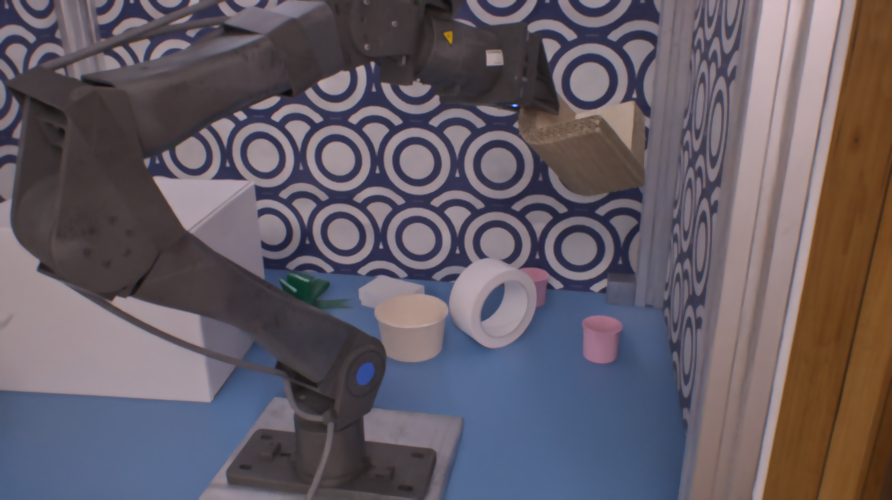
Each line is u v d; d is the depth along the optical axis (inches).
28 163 17.97
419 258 44.22
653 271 40.37
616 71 38.00
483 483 27.19
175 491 26.91
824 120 14.98
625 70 37.90
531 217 41.87
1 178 38.16
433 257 44.01
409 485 25.71
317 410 25.43
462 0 24.37
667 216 38.72
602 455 28.67
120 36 18.60
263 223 45.43
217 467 28.18
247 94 19.29
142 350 31.66
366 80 40.78
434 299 37.41
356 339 24.66
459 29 24.91
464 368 34.94
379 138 41.89
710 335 17.47
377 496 25.28
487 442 29.52
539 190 41.18
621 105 30.83
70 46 41.85
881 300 44.99
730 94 24.94
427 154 41.69
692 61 34.90
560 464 28.18
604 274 42.28
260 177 44.29
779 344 16.98
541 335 37.96
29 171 18.03
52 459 28.71
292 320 22.27
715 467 18.50
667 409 31.58
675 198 38.14
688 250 32.40
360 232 44.35
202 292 19.68
